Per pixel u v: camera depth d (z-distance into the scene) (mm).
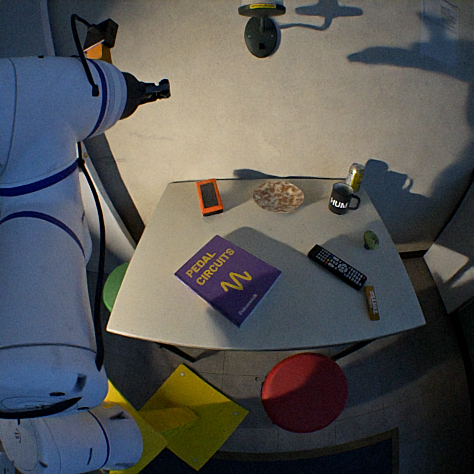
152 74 599
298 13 433
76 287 104
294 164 879
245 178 944
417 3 272
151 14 423
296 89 644
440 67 435
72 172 150
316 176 915
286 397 525
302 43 515
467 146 649
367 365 891
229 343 442
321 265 575
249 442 665
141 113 712
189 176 942
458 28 260
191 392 862
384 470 383
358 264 571
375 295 491
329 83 611
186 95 671
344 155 824
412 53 441
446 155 723
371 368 872
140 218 1153
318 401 500
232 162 886
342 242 636
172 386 880
